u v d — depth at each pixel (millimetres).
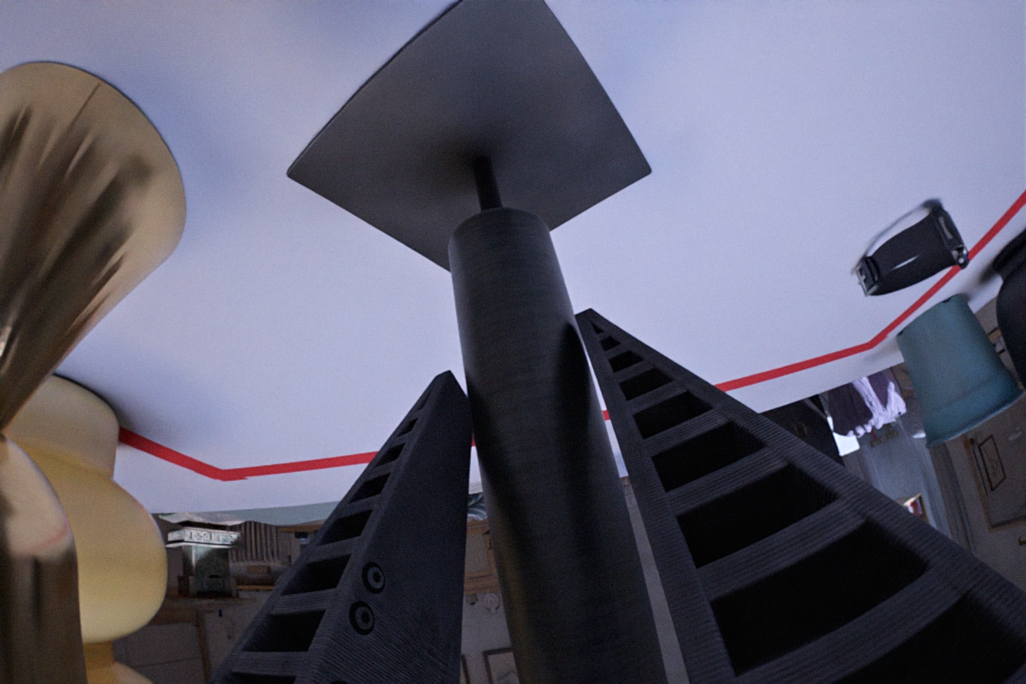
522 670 58
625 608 59
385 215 134
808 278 239
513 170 128
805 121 126
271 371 212
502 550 67
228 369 200
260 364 203
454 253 98
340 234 140
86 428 166
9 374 52
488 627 2299
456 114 106
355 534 52
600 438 75
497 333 82
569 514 65
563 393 75
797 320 299
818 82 109
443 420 76
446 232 147
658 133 127
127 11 52
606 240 173
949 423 333
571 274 191
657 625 2259
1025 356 240
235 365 198
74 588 50
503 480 71
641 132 126
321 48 82
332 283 162
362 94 94
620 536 66
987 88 99
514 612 62
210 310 156
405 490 54
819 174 153
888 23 84
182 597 1082
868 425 2178
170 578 2058
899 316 365
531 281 87
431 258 158
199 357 184
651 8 87
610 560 62
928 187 167
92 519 130
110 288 85
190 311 152
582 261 183
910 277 226
